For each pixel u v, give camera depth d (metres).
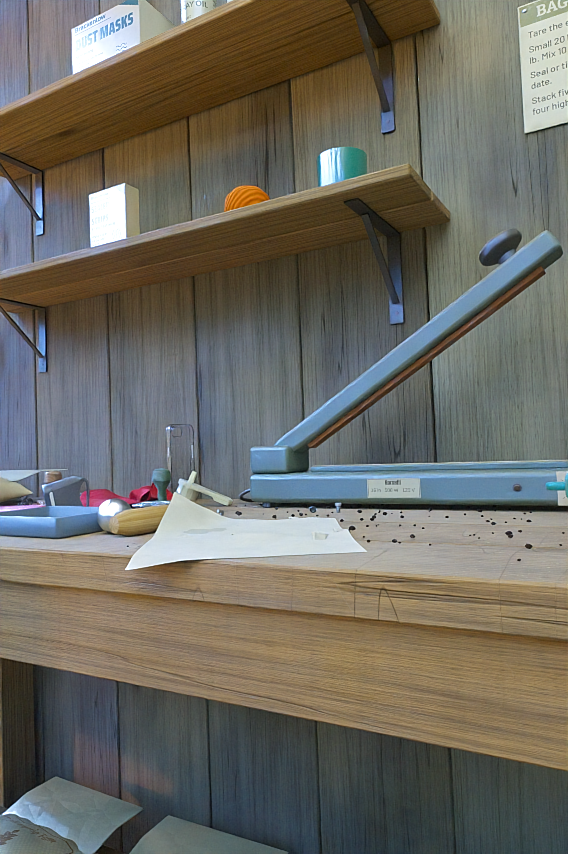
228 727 1.247
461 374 1.035
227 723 1.249
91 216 1.280
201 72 1.174
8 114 1.287
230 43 1.089
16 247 1.590
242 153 1.257
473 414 1.024
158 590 0.578
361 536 0.660
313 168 1.177
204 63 1.143
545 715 0.423
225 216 1.007
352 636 0.493
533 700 0.427
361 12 0.998
